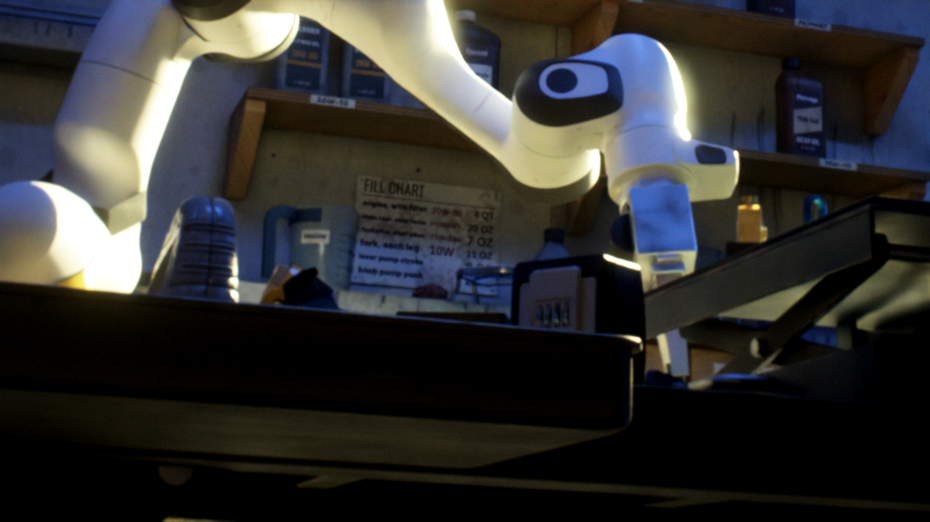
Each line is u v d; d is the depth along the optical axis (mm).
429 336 666
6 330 616
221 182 3247
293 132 3326
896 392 1008
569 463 909
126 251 1814
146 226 3175
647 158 1664
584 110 1692
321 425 699
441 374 663
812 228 1114
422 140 3358
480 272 2789
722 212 3572
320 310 652
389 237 3315
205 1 1752
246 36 1828
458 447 770
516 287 1196
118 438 785
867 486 961
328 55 3238
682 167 1670
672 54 3656
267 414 666
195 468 902
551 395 675
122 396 627
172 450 846
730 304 1219
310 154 3322
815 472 953
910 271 1221
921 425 984
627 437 924
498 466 896
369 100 3226
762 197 3614
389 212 3331
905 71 3646
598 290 1155
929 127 3807
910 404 1009
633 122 1696
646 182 1657
